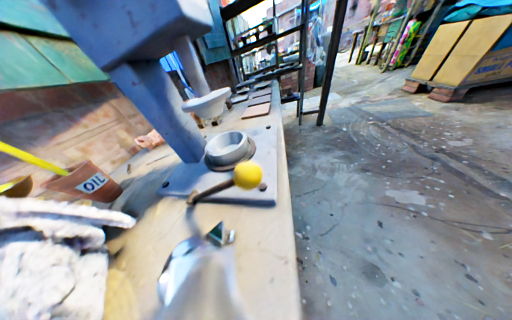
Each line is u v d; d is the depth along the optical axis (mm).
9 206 98
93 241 157
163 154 422
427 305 493
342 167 1086
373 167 1002
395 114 1409
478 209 653
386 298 531
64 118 365
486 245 560
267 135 286
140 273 150
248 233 149
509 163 765
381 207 783
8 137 289
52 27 280
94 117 424
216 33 1060
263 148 251
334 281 607
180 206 215
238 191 184
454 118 1138
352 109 1753
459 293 492
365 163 1051
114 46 136
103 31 128
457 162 853
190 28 129
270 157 223
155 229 193
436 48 1361
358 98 1954
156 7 106
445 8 1884
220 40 1089
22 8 243
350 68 3378
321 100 1465
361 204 827
